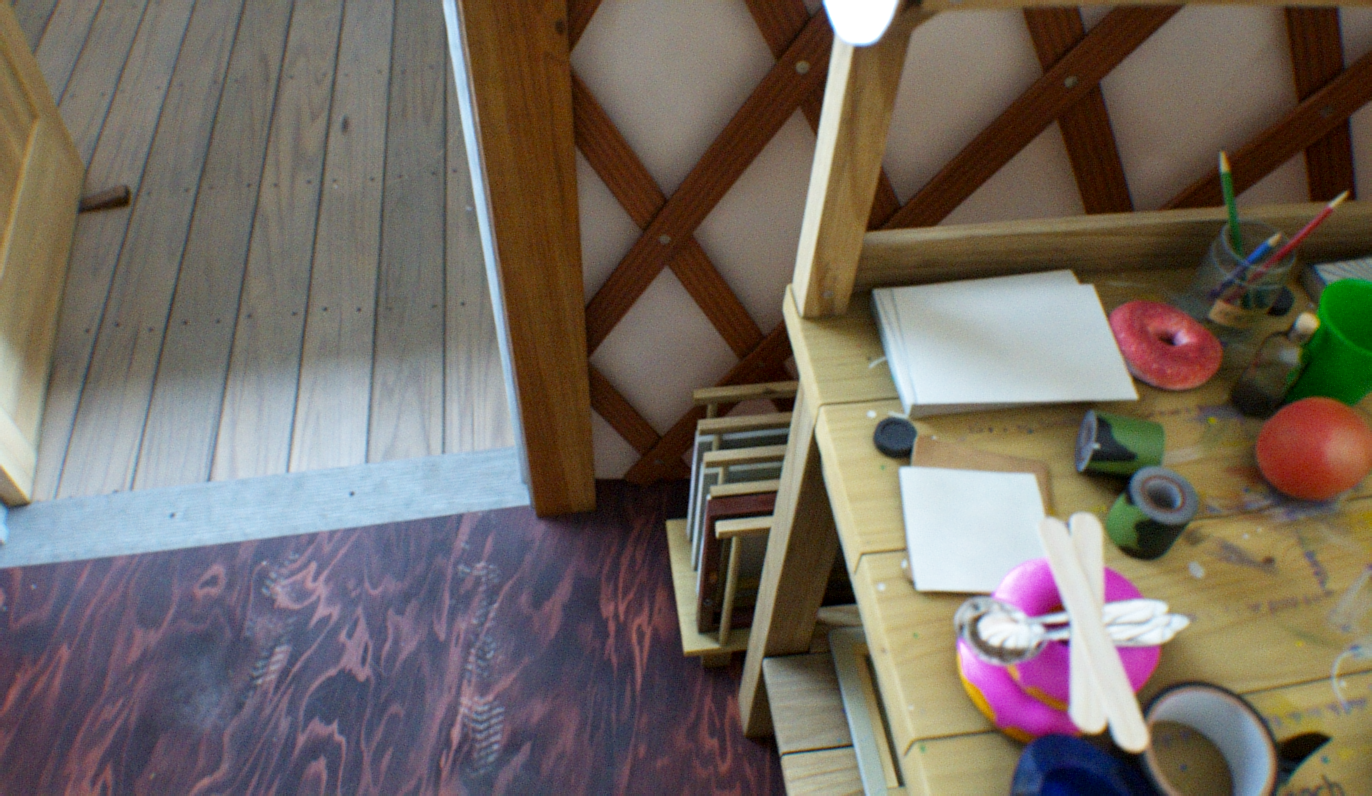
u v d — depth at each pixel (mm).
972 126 1267
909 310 875
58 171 2170
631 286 1442
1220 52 1154
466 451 1897
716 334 1578
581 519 1812
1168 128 1244
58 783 1503
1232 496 794
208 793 1507
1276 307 903
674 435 1722
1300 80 1137
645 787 1532
